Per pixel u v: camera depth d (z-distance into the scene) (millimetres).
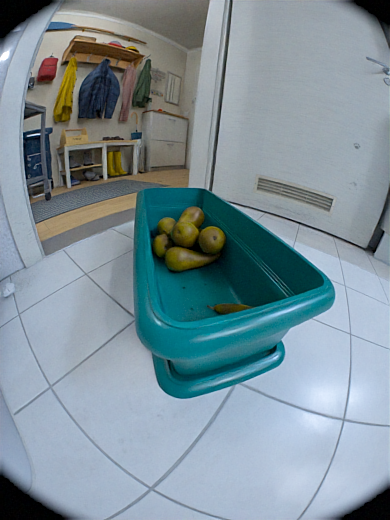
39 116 886
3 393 94
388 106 296
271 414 170
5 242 288
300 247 622
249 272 326
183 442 136
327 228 787
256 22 336
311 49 337
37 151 928
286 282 240
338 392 181
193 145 988
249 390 206
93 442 108
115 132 1775
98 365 210
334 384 195
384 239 571
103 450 103
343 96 425
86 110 1200
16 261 332
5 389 103
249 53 513
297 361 245
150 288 142
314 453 102
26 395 119
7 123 156
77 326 260
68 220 665
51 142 1173
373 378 182
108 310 307
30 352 184
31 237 352
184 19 791
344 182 641
